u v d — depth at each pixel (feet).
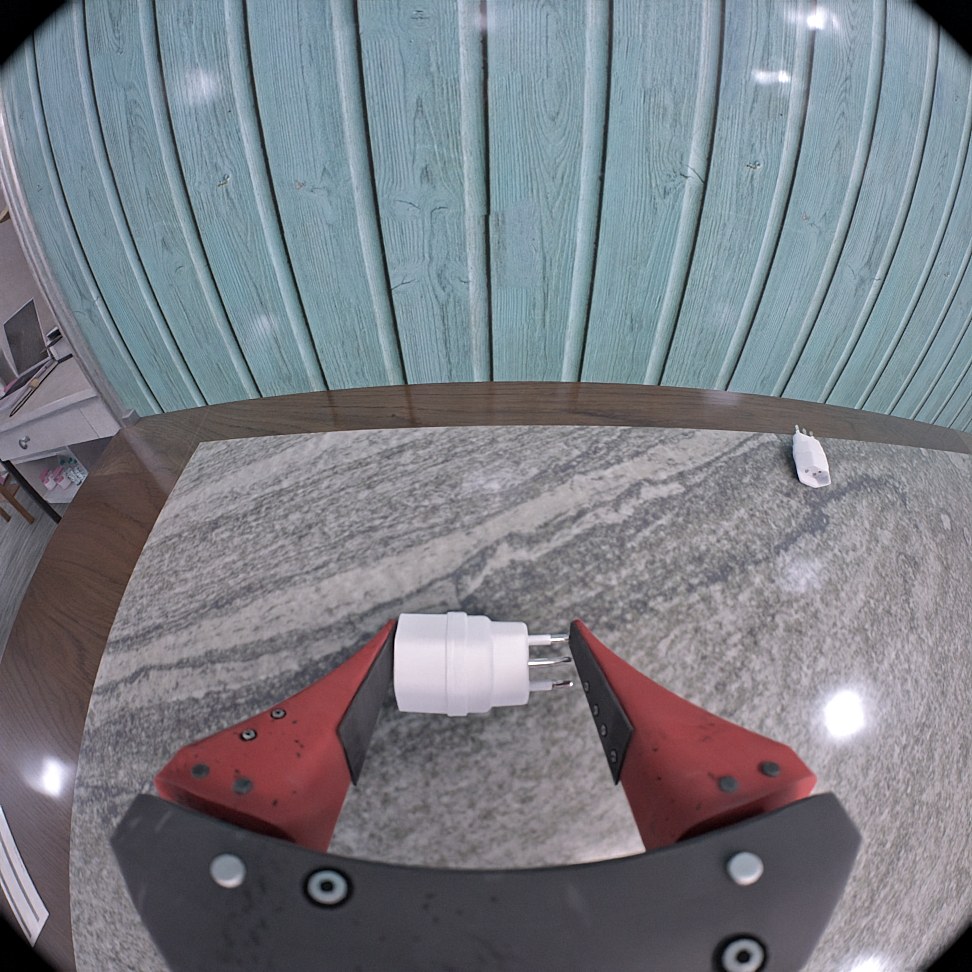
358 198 0.750
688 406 1.135
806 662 0.591
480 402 1.146
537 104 0.574
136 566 0.769
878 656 0.555
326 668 0.646
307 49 0.407
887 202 0.521
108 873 0.243
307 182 0.695
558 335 1.083
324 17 0.345
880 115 0.316
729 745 0.211
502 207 0.789
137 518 0.882
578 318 1.035
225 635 0.673
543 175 0.719
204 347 1.040
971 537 0.705
